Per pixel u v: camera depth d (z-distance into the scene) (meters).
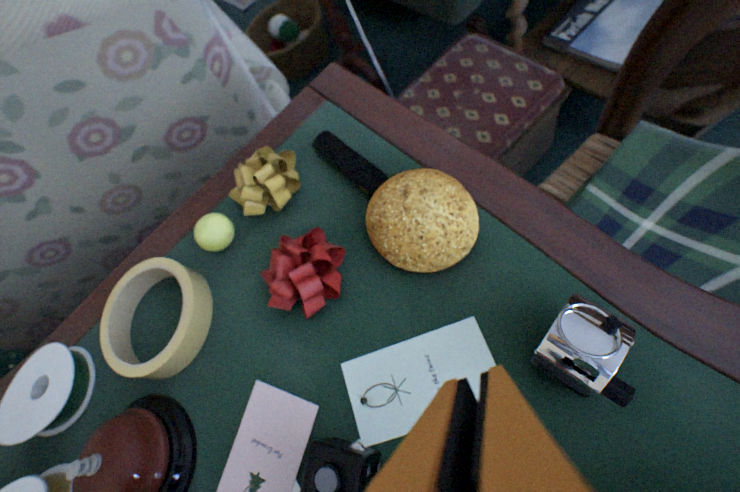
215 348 0.293
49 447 0.310
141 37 0.401
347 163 0.304
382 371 0.242
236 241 0.329
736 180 0.368
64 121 0.417
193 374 0.290
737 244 0.354
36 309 0.623
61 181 0.473
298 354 0.267
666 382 0.192
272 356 0.274
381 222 0.252
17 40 0.340
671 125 0.685
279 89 0.709
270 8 1.446
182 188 0.625
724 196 0.366
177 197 0.634
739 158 0.374
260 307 0.294
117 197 0.554
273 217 0.325
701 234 0.361
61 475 0.288
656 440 0.186
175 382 0.293
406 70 1.254
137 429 0.248
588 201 0.398
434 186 0.245
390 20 1.382
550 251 0.236
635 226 0.379
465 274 0.249
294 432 0.244
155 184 0.582
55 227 0.522
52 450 0.308
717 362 0.191
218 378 0.282
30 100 0.378
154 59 0.431
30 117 0.391
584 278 0.222
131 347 0.321
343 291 0.275
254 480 0.240
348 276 0.278
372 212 0.262
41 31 0.344
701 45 0.361
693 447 0.184
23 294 0.579
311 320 0.274
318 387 0.253
